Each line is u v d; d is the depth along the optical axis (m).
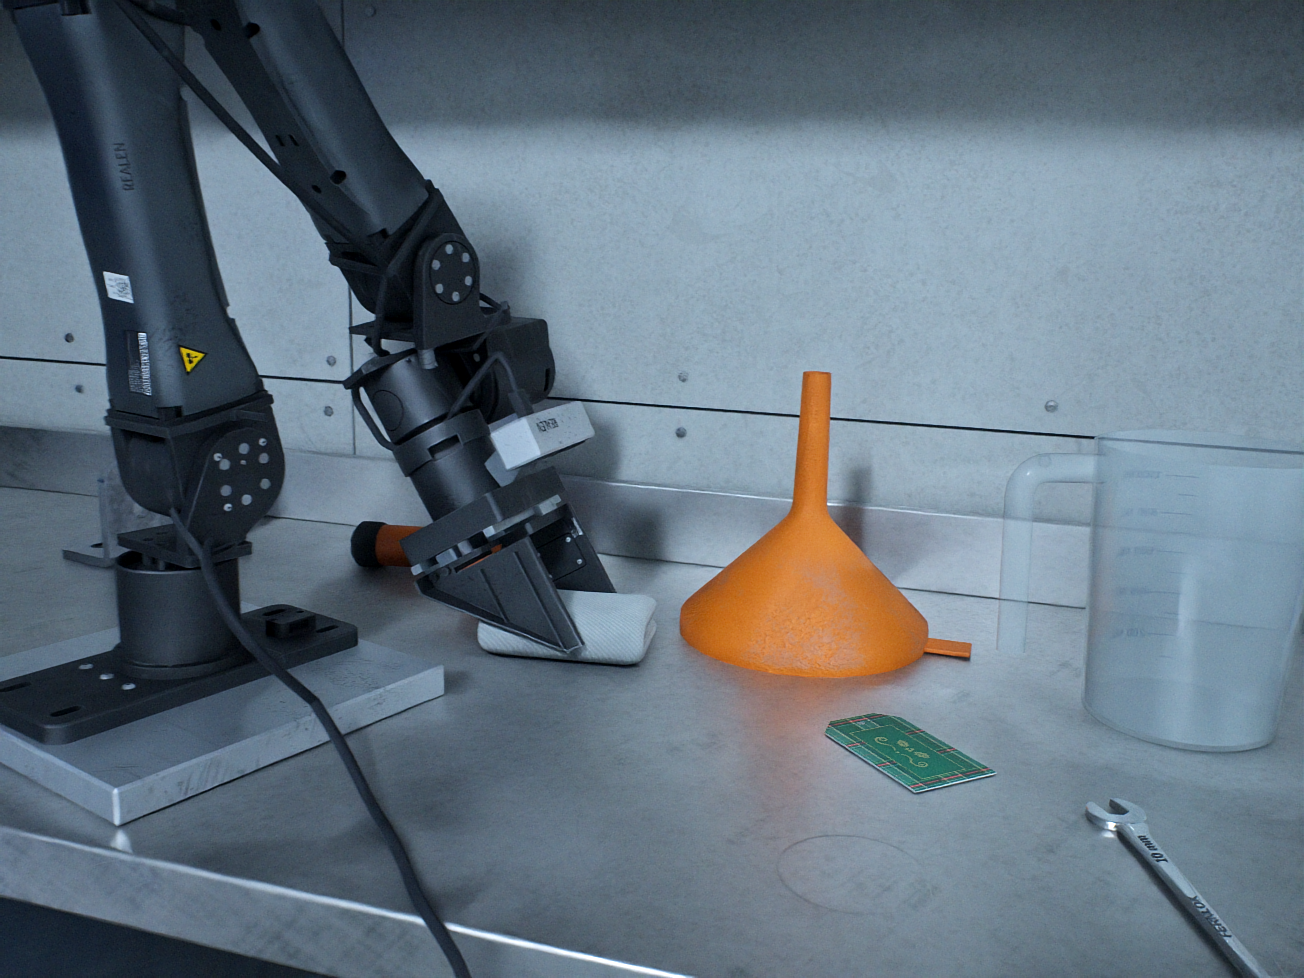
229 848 0.502
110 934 0.765
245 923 0.482
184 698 0.603
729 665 0.732
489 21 0.931
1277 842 0.533
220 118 0.561
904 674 0.725
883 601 0.752
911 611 0.771
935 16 0.832
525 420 0.684
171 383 0.582
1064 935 0.456
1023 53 0.820
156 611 0.606
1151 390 0.838
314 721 0.597
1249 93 0.783
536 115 0.935
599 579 0.775
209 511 0.599
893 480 0.907
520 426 0.684
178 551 0.598
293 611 0.693
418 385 0.725
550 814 0.539
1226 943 0.447
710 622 0.753
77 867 0.505
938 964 0.436
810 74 0.865
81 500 1.108
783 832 0.529
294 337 1.042
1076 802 0.566
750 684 0.702
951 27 0.830
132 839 0.507
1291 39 0.770
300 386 1.051
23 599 0.819
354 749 0.600
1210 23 0.782
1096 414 0.853
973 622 0.828
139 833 0.512
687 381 0.941
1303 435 0.815
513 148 0.946
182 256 0.578
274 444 0.624
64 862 0.507
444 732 0.623
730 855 0.508
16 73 1.075
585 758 0.597
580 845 0.513
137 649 0.613
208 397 0.596
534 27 0.921
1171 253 0.817
